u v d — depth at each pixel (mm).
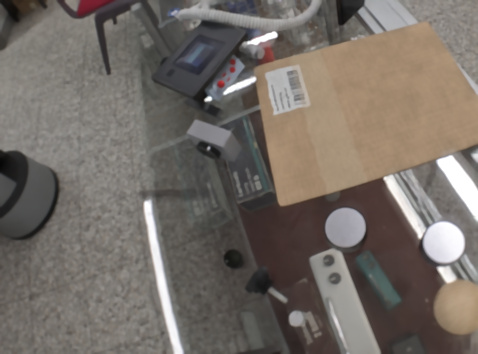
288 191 382
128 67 1882
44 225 1269
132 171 1444
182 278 1134
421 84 461
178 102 1683
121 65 1899
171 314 1047
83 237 1243
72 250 1204
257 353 220
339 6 520
